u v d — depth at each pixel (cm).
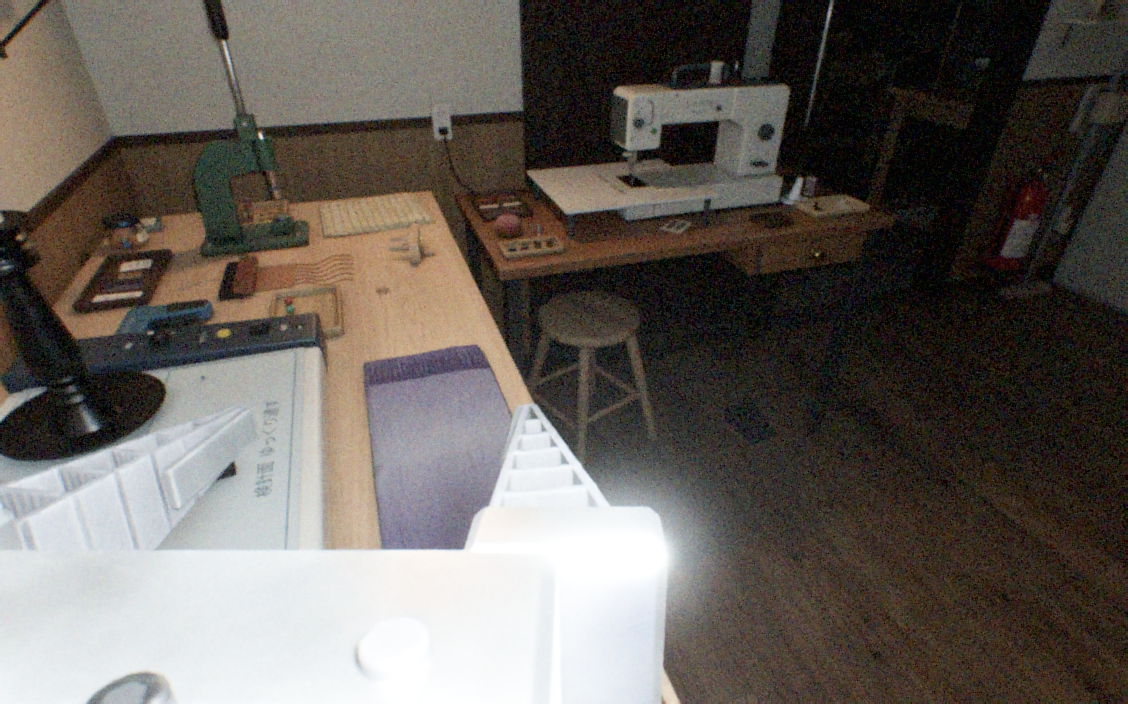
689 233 150.9
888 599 149.8
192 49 147.8
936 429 204.3
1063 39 228.0
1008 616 146.1
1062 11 221.8
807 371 232.7
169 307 99.3
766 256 155.5
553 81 173.4
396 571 6.5
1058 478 185.3
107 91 146.8
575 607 7.9
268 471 63.4
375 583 6.3
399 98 167.7
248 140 117.5
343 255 123.5
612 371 232.0
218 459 13.6
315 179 171.7
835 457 192.5
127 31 142.2
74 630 5.8
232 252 123.7
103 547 10.6
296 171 169.1
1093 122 245.9
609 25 170.4
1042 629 143.3
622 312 177.7
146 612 6.0
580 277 209.9
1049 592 151.7
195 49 148.0
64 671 5.3
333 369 89.5
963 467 189.0
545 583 6.4
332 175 172.5
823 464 189.8
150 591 6.3
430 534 61.8
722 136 167.6
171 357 79.3
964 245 269.7
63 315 102.5
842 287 292.8
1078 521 171.0
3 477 62.5
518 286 138.3
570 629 8.0
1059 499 178.0
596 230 152.2
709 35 180.7
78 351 66.1
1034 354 243.8
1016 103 237.3
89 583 6.4
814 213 159.7
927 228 292.2
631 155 158.7
